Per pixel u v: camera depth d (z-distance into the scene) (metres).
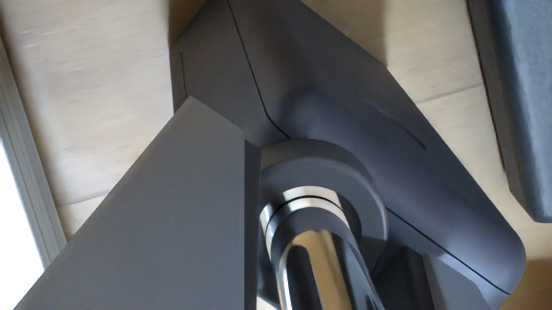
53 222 0.153
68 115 0.154
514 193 0.156
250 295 0.065
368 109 0.102
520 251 0.097
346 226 0.084
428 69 0.157
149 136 0.156
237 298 0.060
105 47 0.152
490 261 0.096
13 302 0.140
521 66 0.142
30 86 0.152
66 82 0.152
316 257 0.077
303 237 0.080
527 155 0.147
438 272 0.087
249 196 0.077
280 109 0.091
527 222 0.165
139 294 0.054
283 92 0.093
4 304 0.140
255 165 0.082
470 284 0.089
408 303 0.082
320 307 0.070
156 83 0.154
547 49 0.141
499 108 0.150
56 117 0.154
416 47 0.156
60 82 0.152
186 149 0.074
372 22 0.154
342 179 0.087
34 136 0.154
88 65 0.152
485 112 0.160
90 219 0.057
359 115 0.095
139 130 0.156
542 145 0.146
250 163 0.082
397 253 0.089
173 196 0.067
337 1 0.153
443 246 0.094
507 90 0.145
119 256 0.056
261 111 0.094
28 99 0.153
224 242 0.066
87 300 0.050
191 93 0.122
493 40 0.143
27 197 0.140
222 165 0.076
